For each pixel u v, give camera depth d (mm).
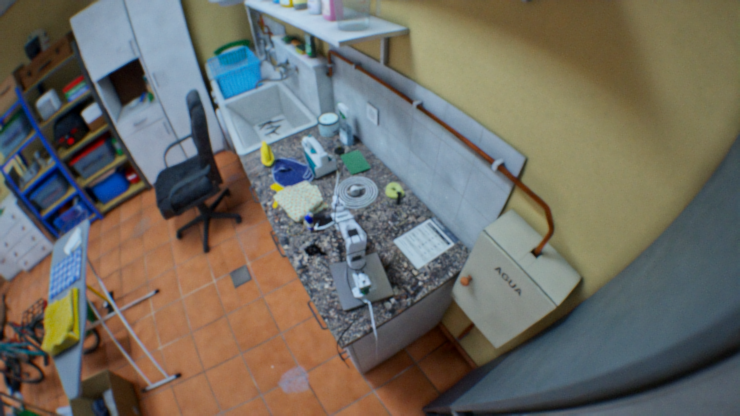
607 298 462
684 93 279
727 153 225
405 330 1262
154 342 1560
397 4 793
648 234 451
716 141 251
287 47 1549
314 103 1583
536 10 459
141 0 1327
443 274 1033
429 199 1188
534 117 613
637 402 202
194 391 1394
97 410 1018
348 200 1246
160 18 1546
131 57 1589
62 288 863
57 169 1680
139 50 1617
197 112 1446
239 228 2219
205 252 2067
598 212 559
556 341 549
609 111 439
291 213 1168
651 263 351
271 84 1968
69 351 685
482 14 577
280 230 1149
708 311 116
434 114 915
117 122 1879
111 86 1845
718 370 102
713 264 148
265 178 1337
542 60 517
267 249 2103
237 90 1997
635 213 469
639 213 459
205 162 1651
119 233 2141
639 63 335
